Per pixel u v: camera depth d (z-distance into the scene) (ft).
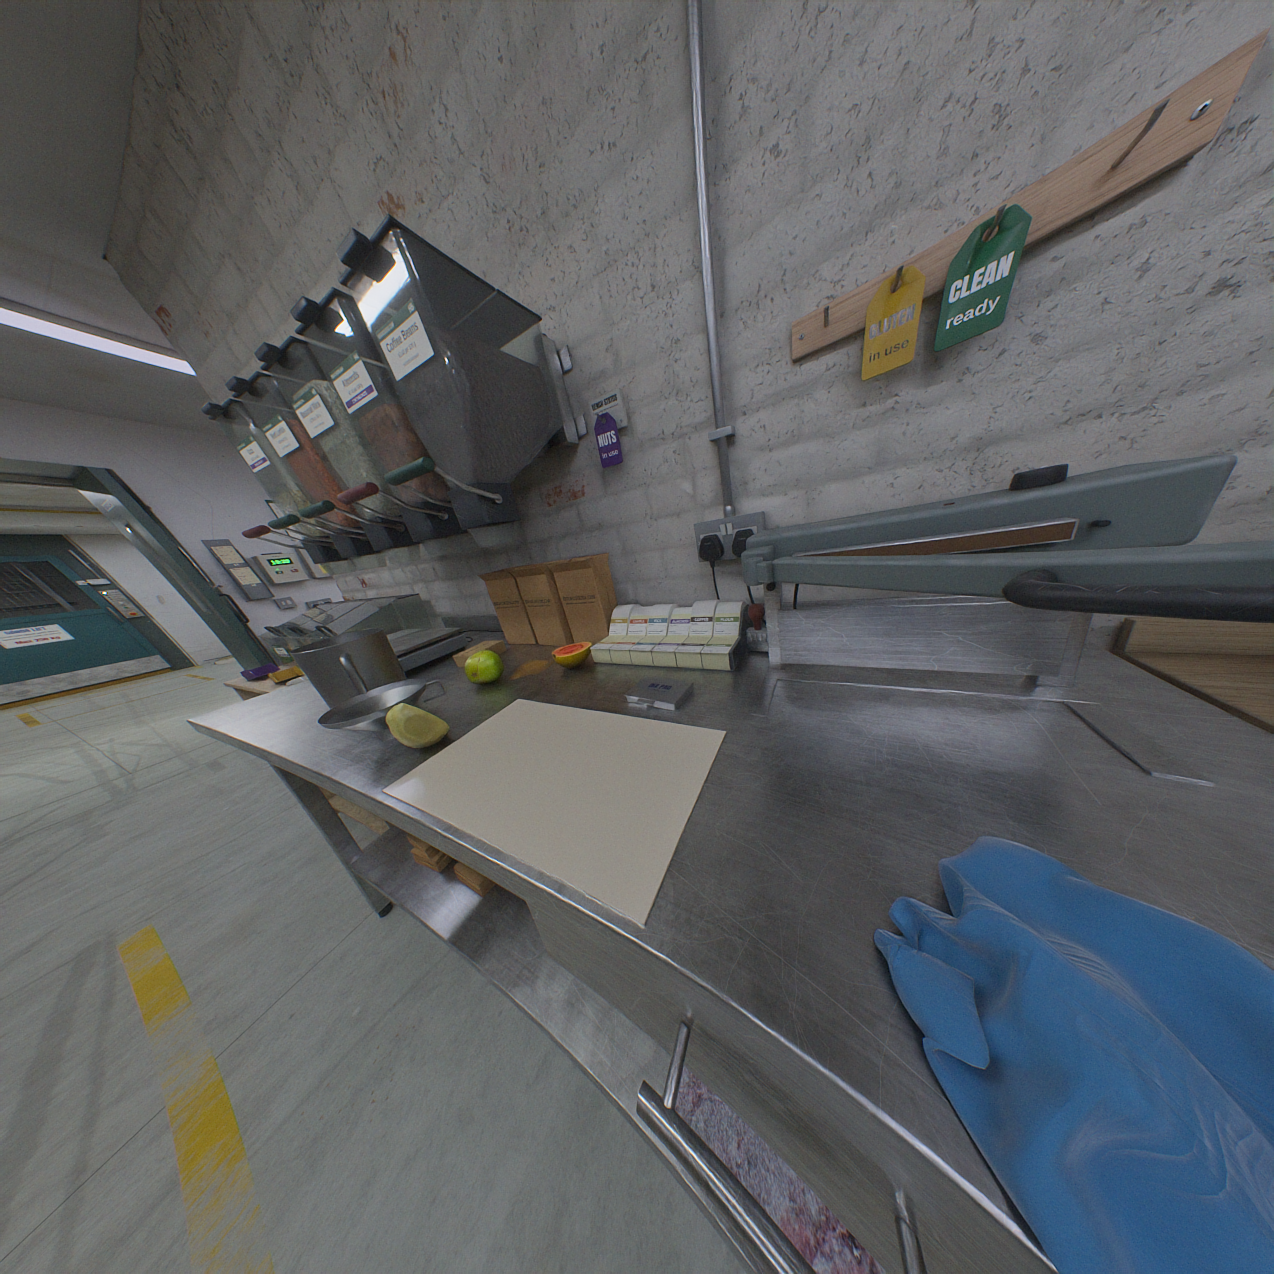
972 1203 0.523
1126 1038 0.539
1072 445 1.593
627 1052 2.028
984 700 1.336
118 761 9.836
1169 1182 0.494
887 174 1.565
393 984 3.355
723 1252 2.068
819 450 1.964
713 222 1.851
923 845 0.873
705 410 2.165
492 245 2.445
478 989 3.144
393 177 2.613
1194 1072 0.532
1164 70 1.334
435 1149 2.526
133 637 20.109
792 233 1.725
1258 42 1.262
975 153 1.482
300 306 1.962
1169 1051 0.538
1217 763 1.013
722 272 1.902
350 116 2.610
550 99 2.026
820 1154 0.768
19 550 18.492
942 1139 0.547
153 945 4.467
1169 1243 0.492
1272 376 1.410
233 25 2.776
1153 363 1.473
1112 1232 0.489
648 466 2.481
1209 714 1.163
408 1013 3.139
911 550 1.168
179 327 4.640
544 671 2.479
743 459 2.182
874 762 1.135
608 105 1.912
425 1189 2.428
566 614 2.816
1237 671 1.511
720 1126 1.787
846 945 0.719
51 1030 3.994
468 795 1.338
